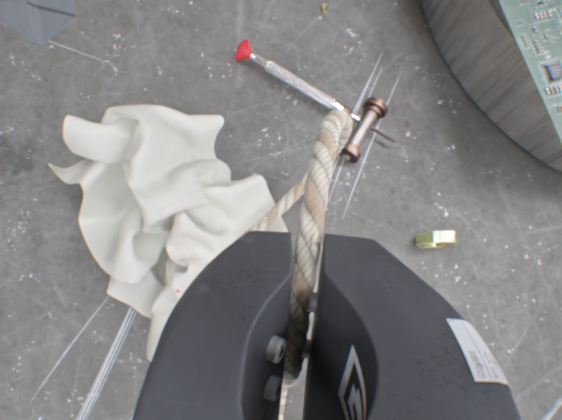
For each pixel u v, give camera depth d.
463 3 0.310
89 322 0.295
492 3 0.288
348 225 0.323
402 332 0.098
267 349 0.115
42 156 0.315
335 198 0.326
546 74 0.265
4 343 0.288
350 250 0.131
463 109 0.350
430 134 0.343
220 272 0.115
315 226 0.143
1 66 0.326
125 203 0.307
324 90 0.343
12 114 0.320
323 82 0.345
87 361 0.290
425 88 0.351
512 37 0.284
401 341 0.095
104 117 0.285
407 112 0.345
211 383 0.084
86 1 0.342
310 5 0.358
